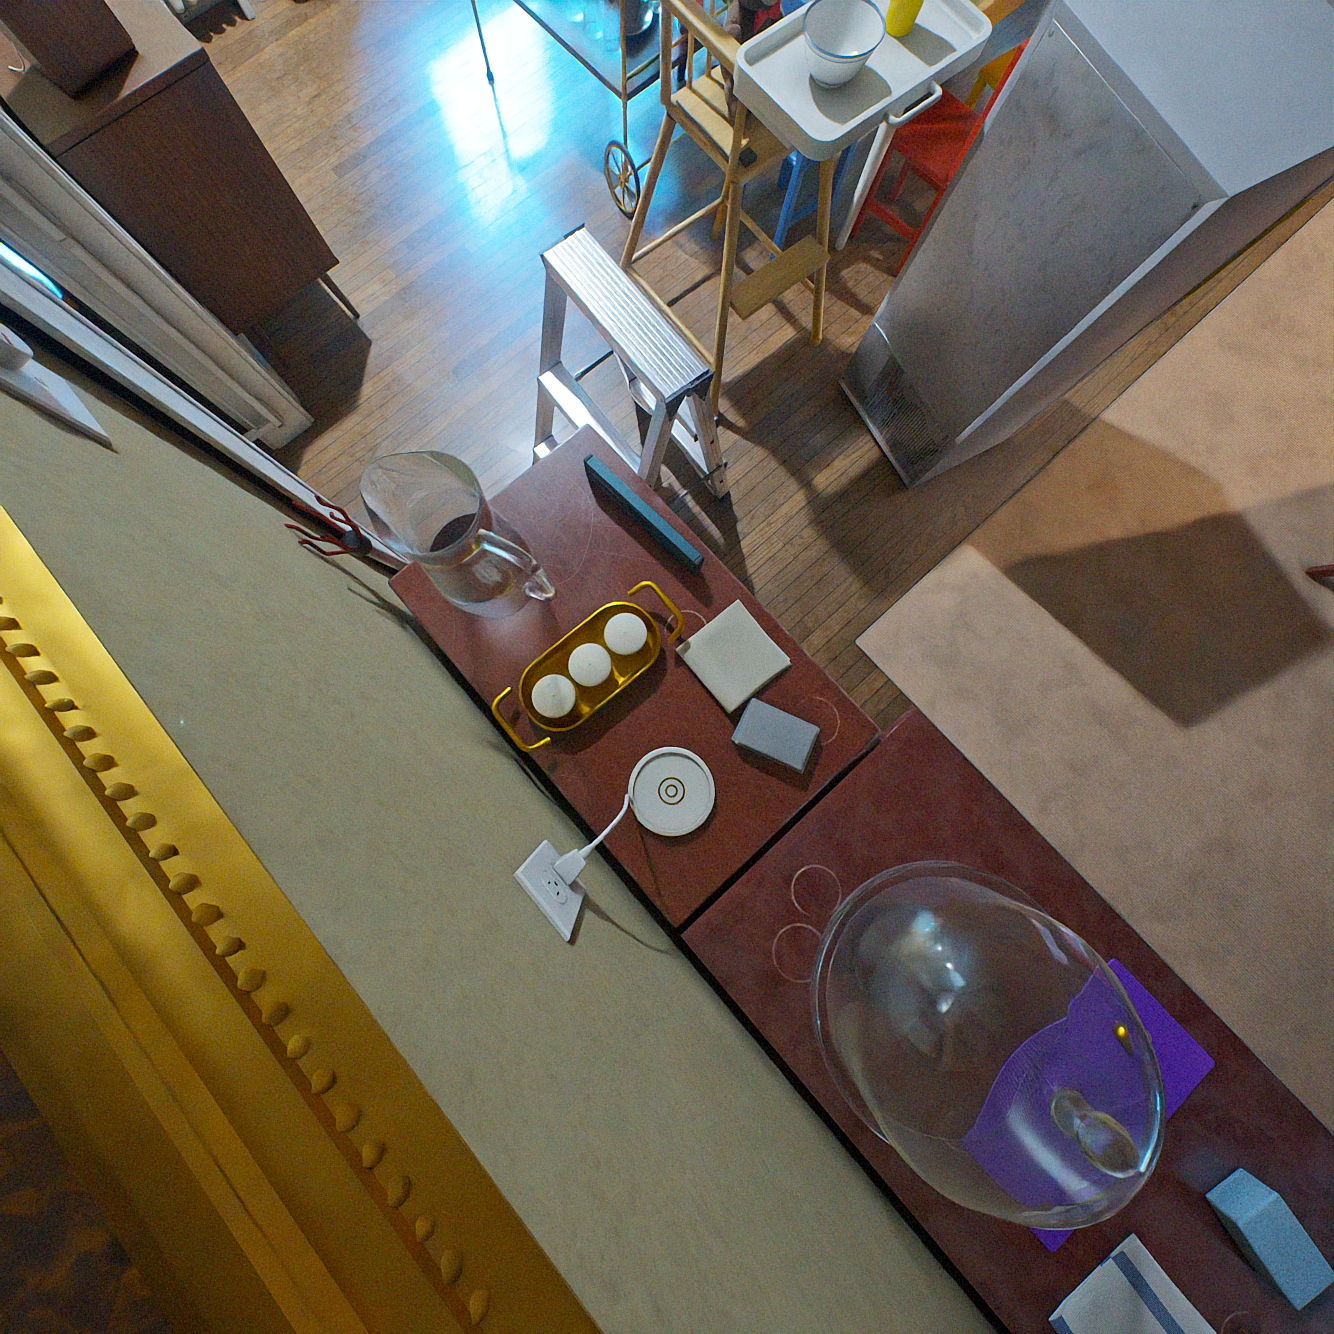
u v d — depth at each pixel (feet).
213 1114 0.327
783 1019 1.887
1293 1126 1.826
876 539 4.983
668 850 1.953
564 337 5.351
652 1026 1.237
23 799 0.364
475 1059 0.669
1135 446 5.113
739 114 3.096
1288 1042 4.246
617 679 2.046
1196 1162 1.809
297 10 6.066
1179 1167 1.807
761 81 2.721
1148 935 4.382
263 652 0.986
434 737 1.443
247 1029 0.356
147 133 3.365
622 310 3.001
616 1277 0.603
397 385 5.267
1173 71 2.393
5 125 2.675
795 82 2.797
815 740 1.957
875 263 5.484
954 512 5.025
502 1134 0.616
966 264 3.477
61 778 0.378
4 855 0.332
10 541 0.465
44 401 0.953
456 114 5.816
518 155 5.723
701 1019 1.600
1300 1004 4.292
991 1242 1.772
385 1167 0.366
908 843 1.986
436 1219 0.366
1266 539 4.952
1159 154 2.418
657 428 3.166
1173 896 4.432
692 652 2.035
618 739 2.021
